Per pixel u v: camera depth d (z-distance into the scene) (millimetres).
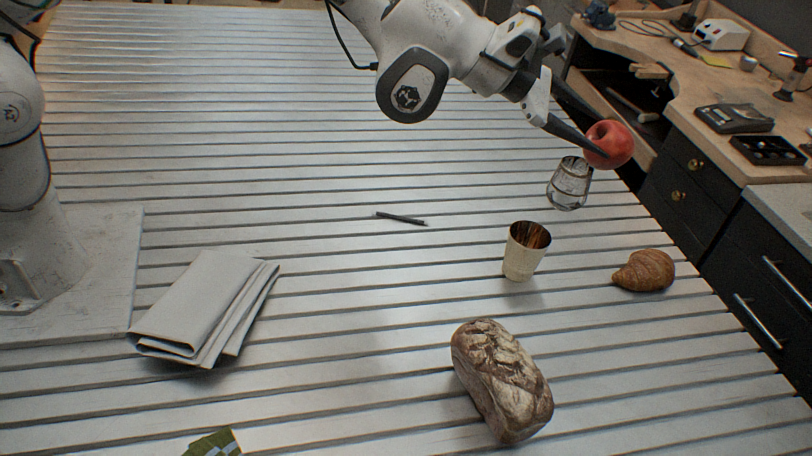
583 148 852
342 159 1242
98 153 1144
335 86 1479
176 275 937
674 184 1720
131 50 1474
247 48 1570
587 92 2134
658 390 905
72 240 869
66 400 752
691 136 1602
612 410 858
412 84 766
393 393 828
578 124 2446
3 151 682
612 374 923
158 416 754
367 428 782
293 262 995
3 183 725
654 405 875
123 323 836
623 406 866
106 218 990
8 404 737
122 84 1347
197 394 785
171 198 1082
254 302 892
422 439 781
